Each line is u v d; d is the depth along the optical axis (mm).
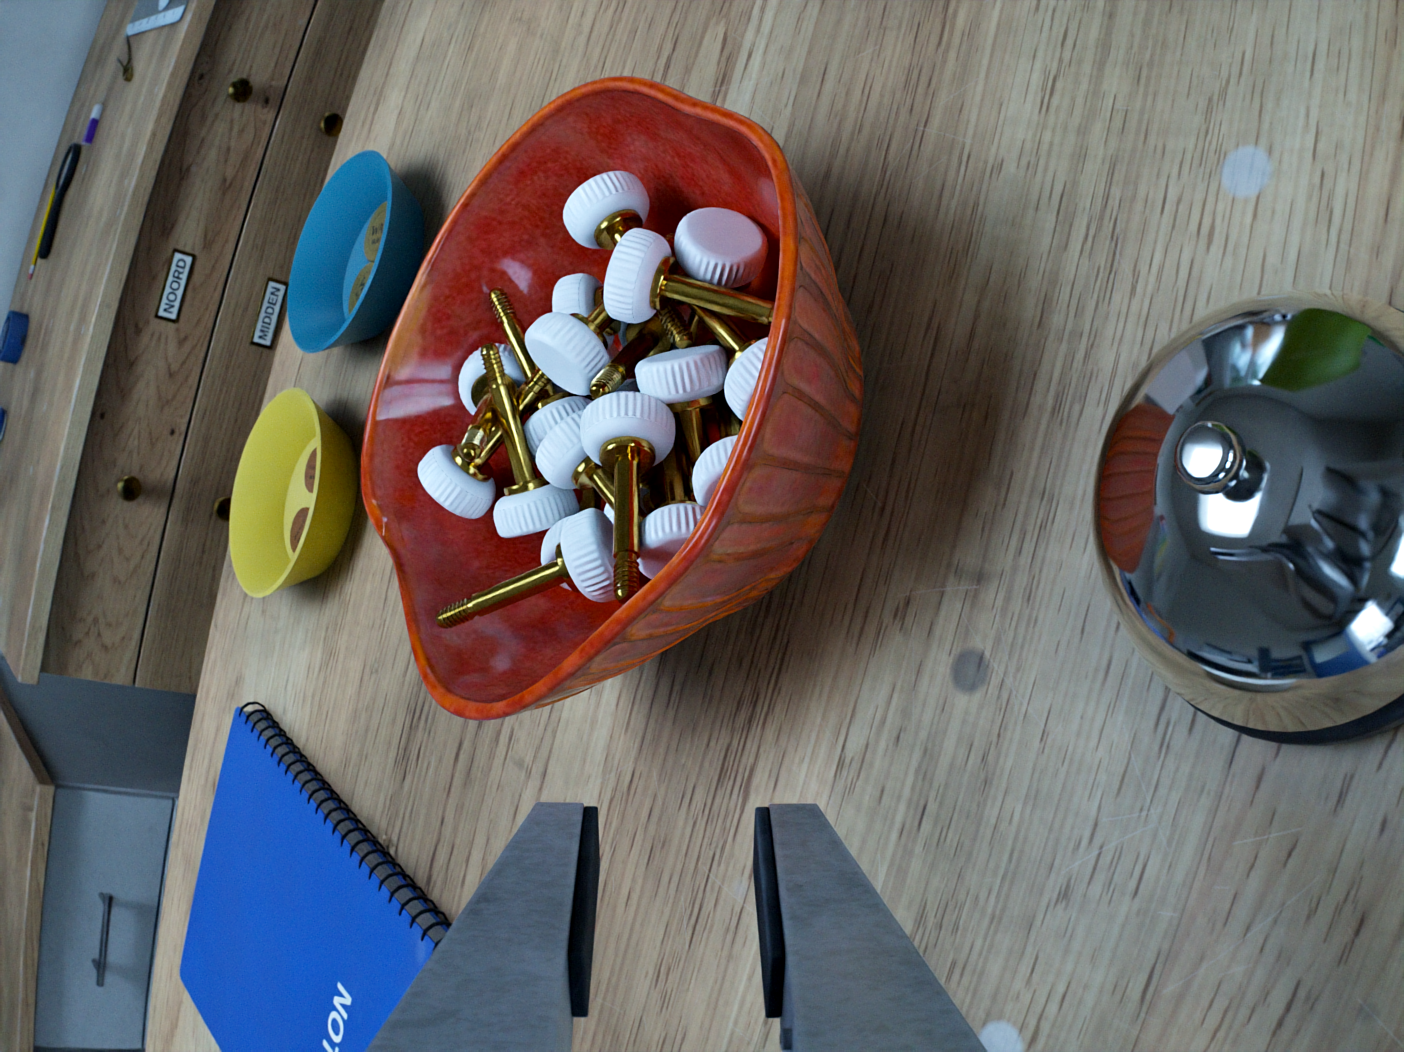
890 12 329
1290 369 186
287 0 1460
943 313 299
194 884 565
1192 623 195
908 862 277
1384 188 221
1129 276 262
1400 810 199
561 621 337
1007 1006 250
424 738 429
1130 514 205
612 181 322
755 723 319
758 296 333
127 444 1442
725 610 307
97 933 1555
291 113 1502
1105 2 277
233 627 571
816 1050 124
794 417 256
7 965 1511
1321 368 184
